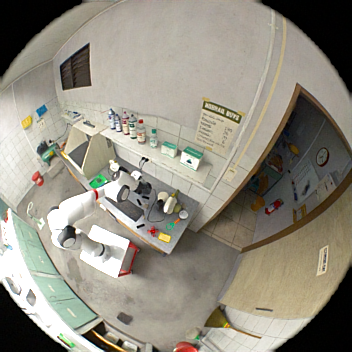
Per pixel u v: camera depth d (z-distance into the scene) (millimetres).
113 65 652
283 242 797
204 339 606
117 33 396
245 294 762
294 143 1483
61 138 2256
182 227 1066
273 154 2027
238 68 374
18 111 738
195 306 1076
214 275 1392
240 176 792
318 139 762
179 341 624
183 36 349
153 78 635
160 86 659
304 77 168
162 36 381
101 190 660
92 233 975
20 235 639
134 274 1327
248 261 1197
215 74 459
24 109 879
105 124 1242
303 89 218
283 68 226
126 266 1382
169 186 1332
